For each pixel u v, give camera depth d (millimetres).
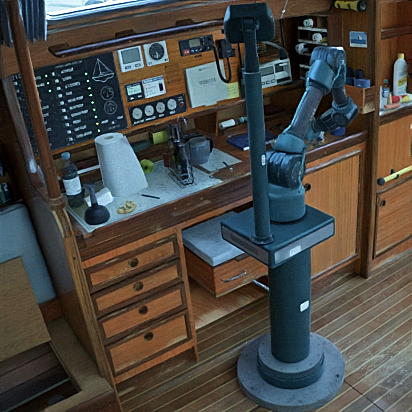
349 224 2607
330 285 2787
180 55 2308
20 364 2235
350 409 2015
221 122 2827
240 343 2455
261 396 2079
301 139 1789
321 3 2304
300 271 1902
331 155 2373
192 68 2323
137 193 2103
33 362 2260
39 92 2010
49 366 2278
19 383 2198
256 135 1558
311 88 1820
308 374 2082
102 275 1889
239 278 2394
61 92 2059
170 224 1998
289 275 1903
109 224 1830
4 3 1403
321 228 1802
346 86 2345
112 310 1959
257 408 2095
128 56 2166
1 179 2105
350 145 2394
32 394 2198
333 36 2331
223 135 2630
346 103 1985
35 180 1783
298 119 1798
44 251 2106
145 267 1977
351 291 2717
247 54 1452
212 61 2403
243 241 1804
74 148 2140
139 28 1858
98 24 1741
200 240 2400
